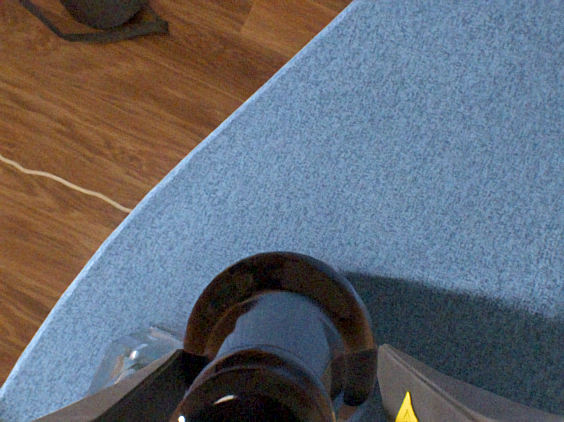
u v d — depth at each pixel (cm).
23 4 106.6
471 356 27.6
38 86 121.6
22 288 114.9
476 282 28.2
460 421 9.0
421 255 28.5
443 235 28.6
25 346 113.0
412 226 28.7
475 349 27.7
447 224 28.7
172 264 28.8
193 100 120.1
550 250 28.3
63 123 120.1
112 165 118.3
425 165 29.2
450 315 28.0
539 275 28.1
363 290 28.3
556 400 27.2
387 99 29.8
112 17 112.4
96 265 28.9
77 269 115.1
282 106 30.0
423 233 28.6
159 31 119.4
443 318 27.9
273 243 28.8
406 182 29.1
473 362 27.6
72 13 114.5
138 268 28.8
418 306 28.1
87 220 116.6
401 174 29.2
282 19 122.3
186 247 28.9
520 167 29.0
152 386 11.7
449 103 29.7
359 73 30.1
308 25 121.9
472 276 28.2
